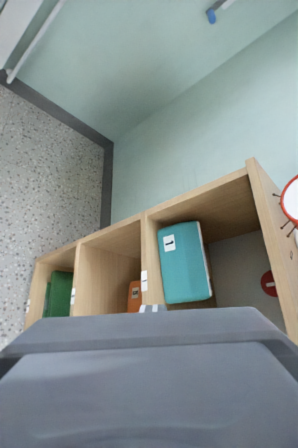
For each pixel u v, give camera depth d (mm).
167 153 1192
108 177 1457
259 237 735
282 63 919
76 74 1145
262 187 433
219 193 531
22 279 969
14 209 1030
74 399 57
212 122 1060
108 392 58
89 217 1326
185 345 78
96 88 1215
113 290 828
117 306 820
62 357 75
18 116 1181
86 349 78
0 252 939
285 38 944
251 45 1048
